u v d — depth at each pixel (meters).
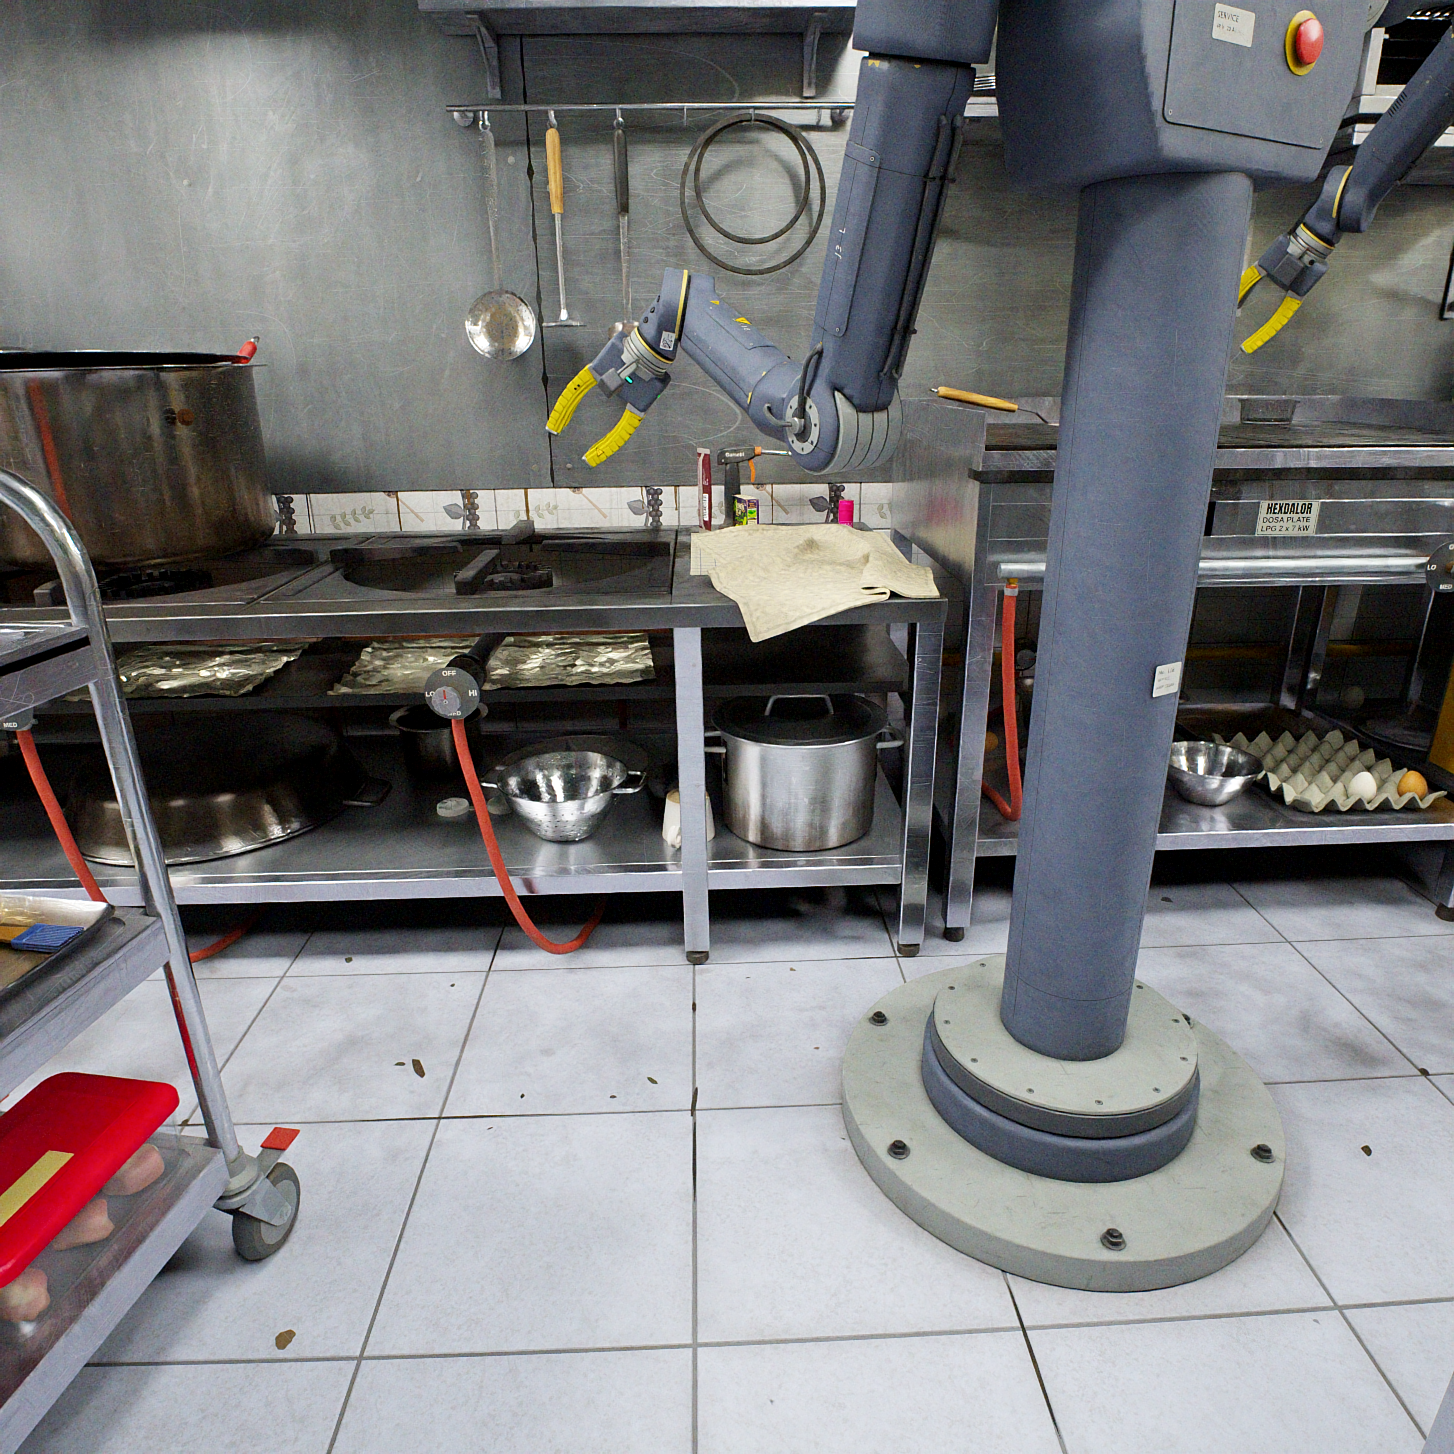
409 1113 1.267
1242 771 1.704
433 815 1.725
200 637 1.344
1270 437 1.516
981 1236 1.031
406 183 1.809
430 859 1.569
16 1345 0.767
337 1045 1.395
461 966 1.581
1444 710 1.744
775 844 1.575
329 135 1.776
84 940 0.823
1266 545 1.408
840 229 0.870
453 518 2.035
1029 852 1.097
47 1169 0.825
